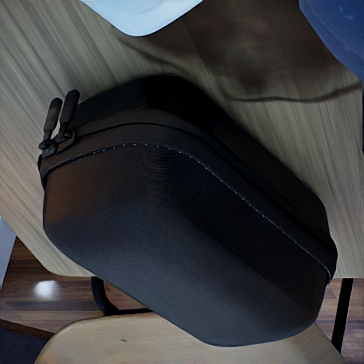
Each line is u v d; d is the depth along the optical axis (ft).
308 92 1.234
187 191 1.151
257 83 1.230
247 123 1.317
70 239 1.195
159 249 1.158
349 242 1.578
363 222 1.512
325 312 7.752
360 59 0.176
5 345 6.382
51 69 1.275
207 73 1.230
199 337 1.387
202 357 4.898
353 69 0.184
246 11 1.111
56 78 1.291
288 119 1.294
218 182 1.191
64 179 1.209
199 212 1.169
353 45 0.167
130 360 5.108
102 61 1.242
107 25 1.175
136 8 0.939
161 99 1.184
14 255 7.688
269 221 1.267
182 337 4.689
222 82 1.243
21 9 1.173
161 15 0.952
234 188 1.206
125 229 1.141
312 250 1.333
